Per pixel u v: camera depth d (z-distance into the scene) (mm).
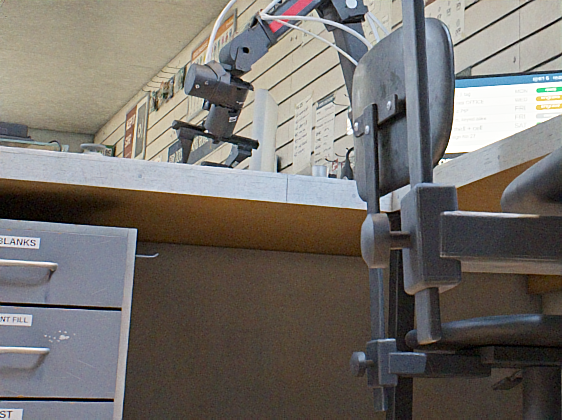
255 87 5984
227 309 3024
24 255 2255
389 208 2577
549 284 3304
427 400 3198
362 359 1955
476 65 3979
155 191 2394
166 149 7366
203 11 6693
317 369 3089
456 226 883
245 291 3055
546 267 912
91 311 2284
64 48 7324
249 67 2512
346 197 2540
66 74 7842
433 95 1936
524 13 3722
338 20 2650
